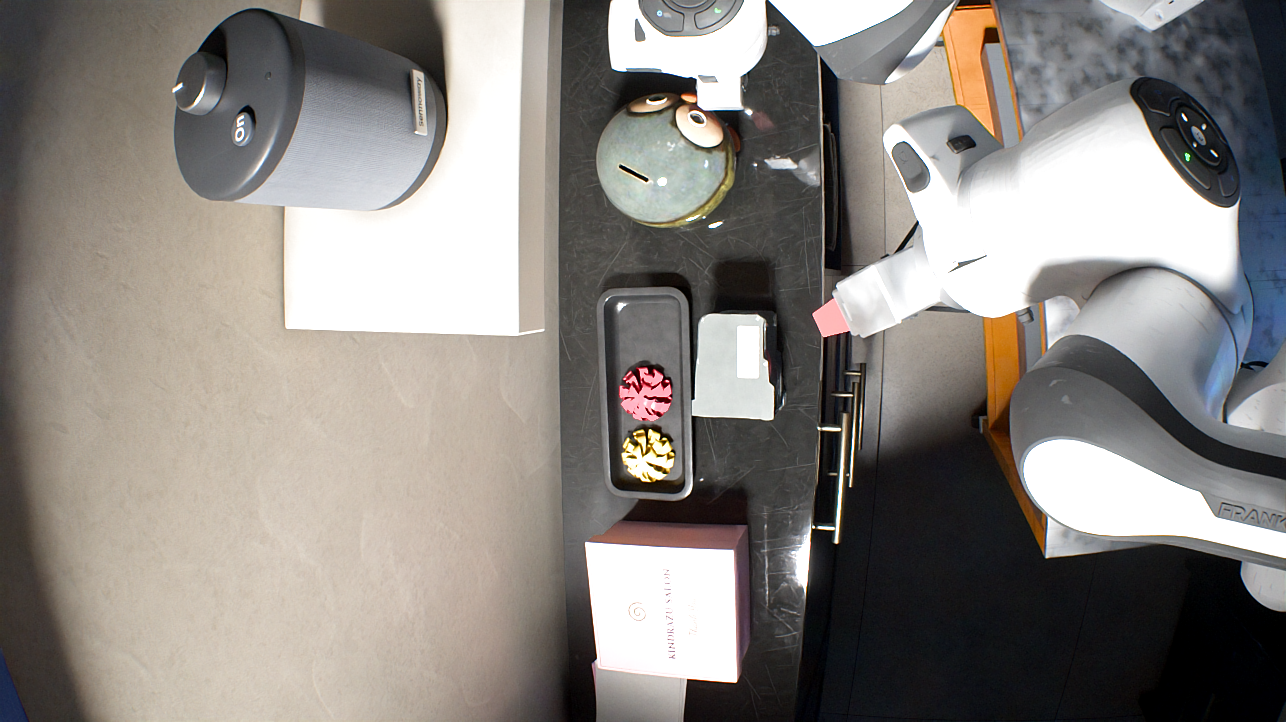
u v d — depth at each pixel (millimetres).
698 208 734
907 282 413
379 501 593
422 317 438
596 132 850
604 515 896
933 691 1647
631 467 859
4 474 260
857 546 1686
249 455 451
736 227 807
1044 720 1546
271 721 444
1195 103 244
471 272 423
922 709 1660
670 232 833
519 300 417
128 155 337
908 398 1616
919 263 413
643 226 842
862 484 1670
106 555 326
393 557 610
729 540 788
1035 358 1223
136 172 345
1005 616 1572
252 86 294
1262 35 1178
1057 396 267
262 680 442
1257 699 835
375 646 577
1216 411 254
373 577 581
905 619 1660
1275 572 369
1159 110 236
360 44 351
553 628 926
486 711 755
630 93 831
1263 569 382
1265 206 626
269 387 471
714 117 724
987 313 386
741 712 863
